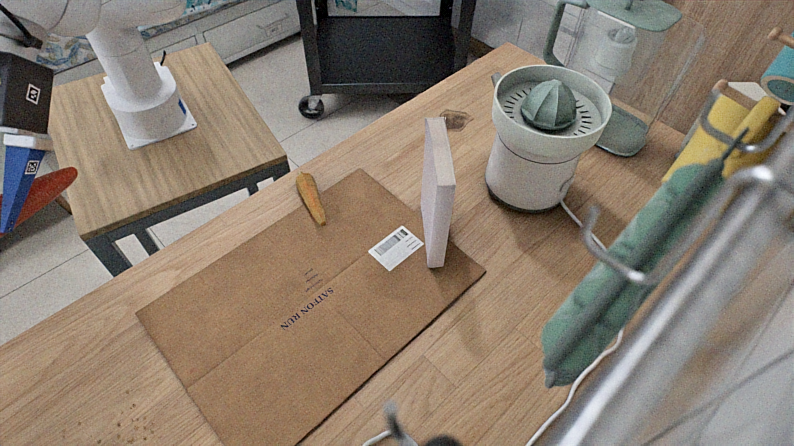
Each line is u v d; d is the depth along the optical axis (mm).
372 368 647
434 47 2291
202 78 1068
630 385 93
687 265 114
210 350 659
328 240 777
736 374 195
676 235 217
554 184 767
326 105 2311
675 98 1905
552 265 760
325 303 706
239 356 654
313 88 2094
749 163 417
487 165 848
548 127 710
